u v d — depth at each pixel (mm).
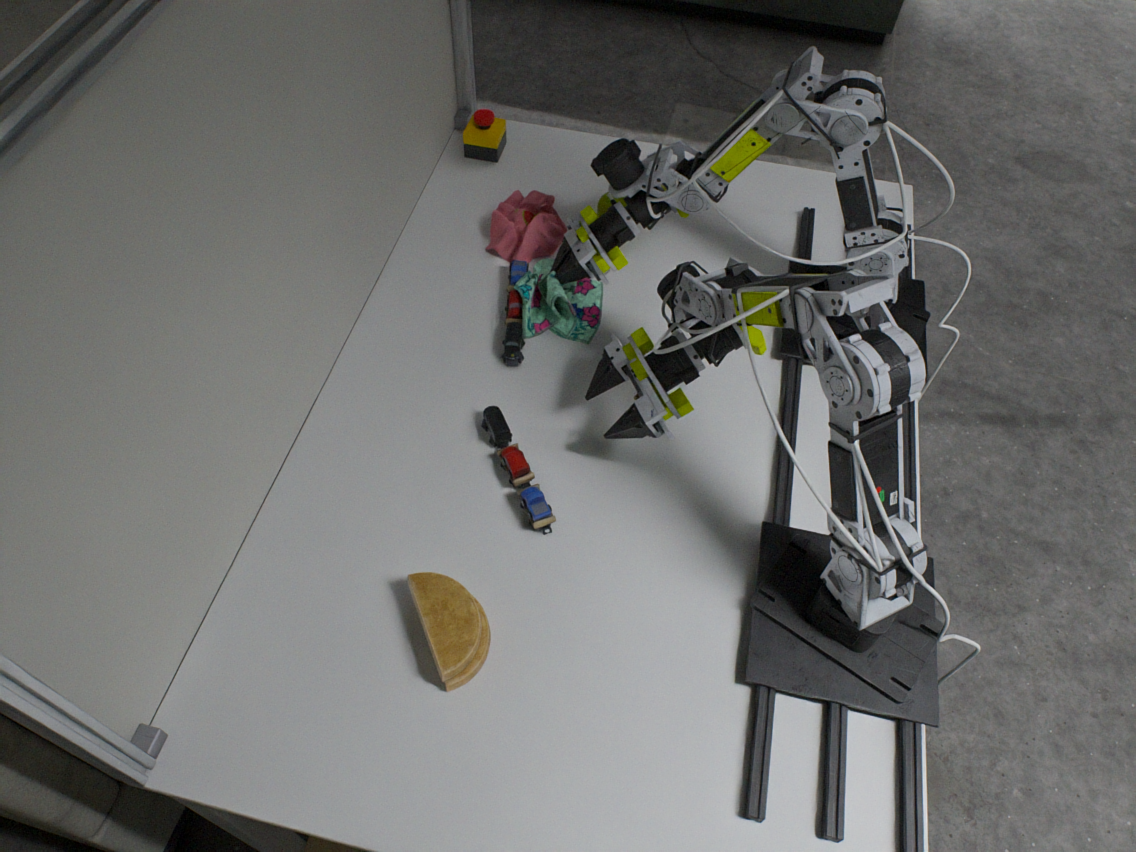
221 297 947
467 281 1421
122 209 753
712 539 1141
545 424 1249
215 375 969
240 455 1068
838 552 935
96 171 711
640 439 1236
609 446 1228
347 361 1313
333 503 1163
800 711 1007
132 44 722
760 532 1149
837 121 1057
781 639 1032
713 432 1246
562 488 1184
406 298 1395
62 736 777
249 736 978
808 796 951
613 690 1017
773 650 1023
